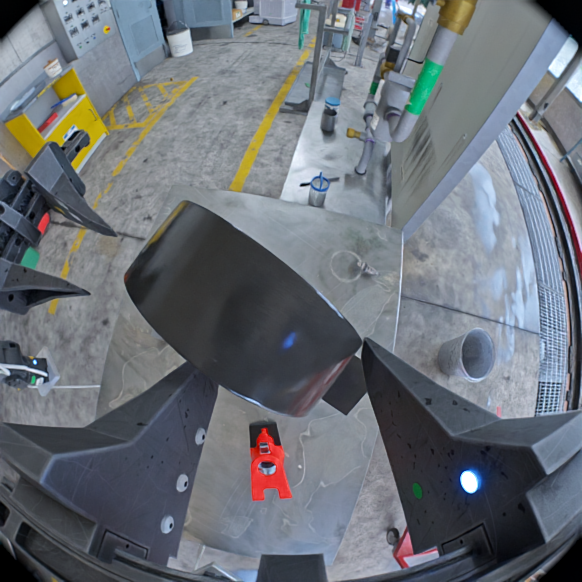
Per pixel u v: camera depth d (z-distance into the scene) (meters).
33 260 1.288
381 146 0.928
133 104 1.897
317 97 1.839
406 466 0.057
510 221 1.646
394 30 0.471
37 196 0.103
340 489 0.345
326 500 0.338
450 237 1.529
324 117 0.872
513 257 1.533
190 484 0.062
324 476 0.352
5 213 0.080
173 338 0.061
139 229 1.439
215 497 0.331
